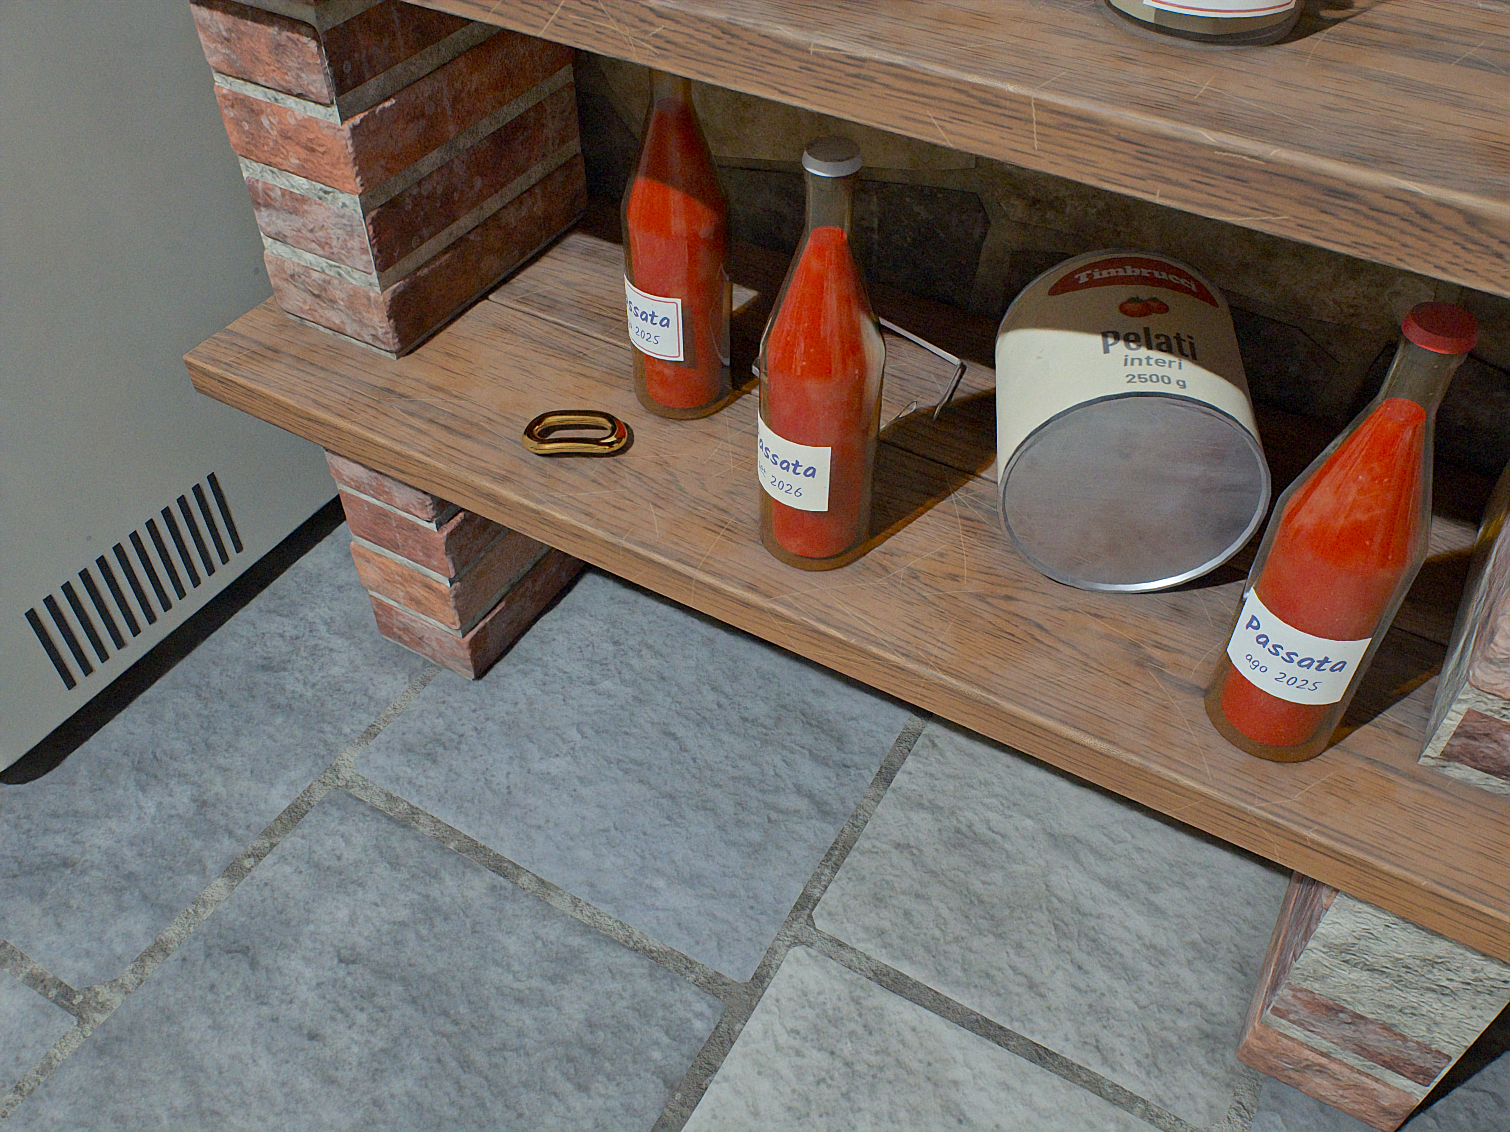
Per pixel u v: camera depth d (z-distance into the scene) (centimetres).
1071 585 81.1
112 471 110.2
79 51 94.2
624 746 119.1
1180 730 73.6
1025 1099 96.4
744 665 126.1
